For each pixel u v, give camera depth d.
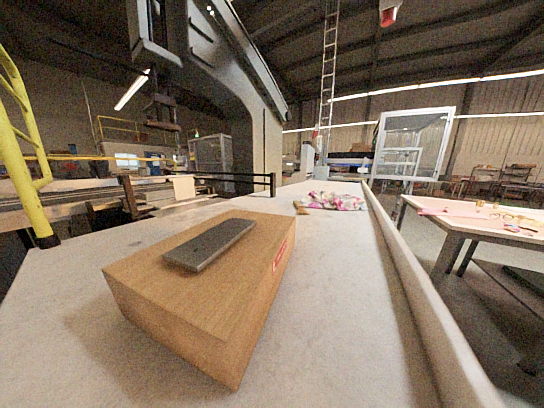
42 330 0.124
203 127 13.595
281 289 0.201
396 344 0.131
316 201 0.688
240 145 1.056
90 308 0.154
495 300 1.050
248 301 0.106
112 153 6.343
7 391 0.086
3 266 0.468
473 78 3.356
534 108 5.289
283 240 0.202
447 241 0.716
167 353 0.122
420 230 2.513
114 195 0.790
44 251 0.254
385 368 0.113
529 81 5.182
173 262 0.135
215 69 0.653
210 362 0.097
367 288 0.202
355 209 0.586
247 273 0.135
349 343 0.134
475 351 0.732
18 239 0.505
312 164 2.505
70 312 0.146
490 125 6.207
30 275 0.191
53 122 6.158
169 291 0.111
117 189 1.012
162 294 0.107
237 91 0.793
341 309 0.171
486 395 0.069
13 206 0.532
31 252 0.247
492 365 0.659
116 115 8.261
